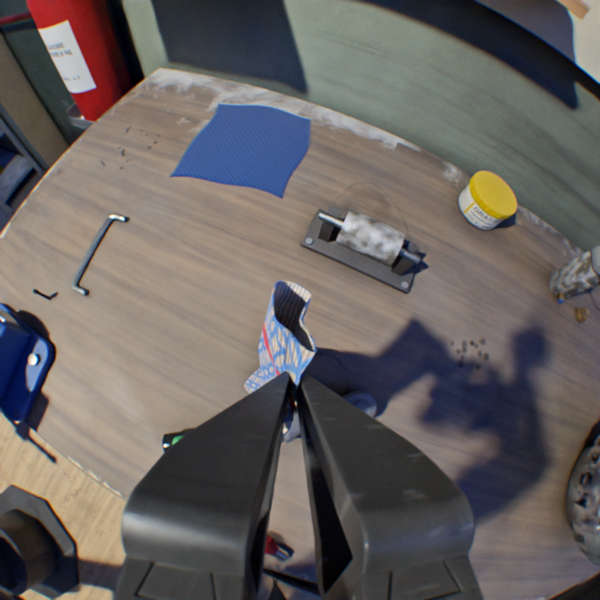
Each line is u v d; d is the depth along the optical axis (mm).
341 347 368
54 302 337
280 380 94
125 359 329
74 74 411
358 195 449
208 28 412
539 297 437
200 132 459
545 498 323
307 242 398
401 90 422
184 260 380
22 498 280
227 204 416
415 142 510
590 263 355
